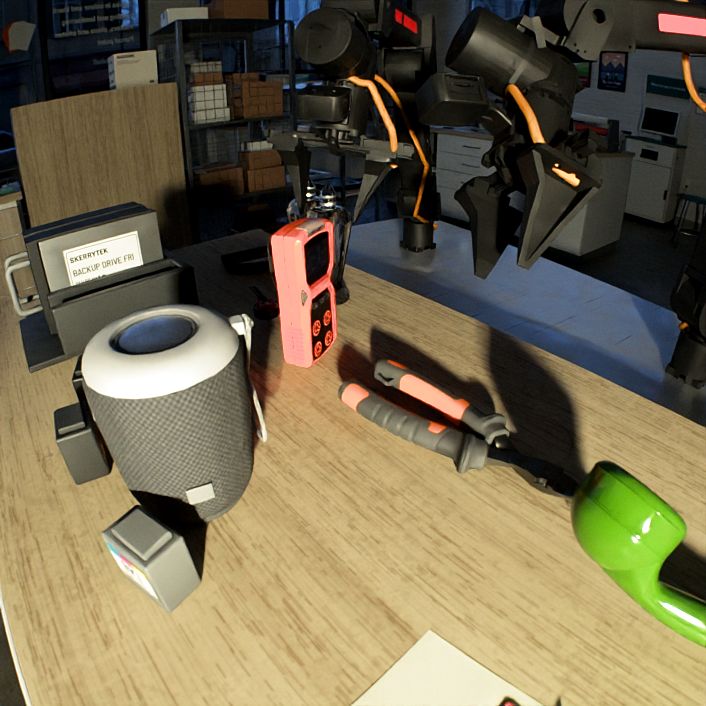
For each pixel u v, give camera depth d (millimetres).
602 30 314
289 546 272
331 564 261
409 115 740
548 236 324
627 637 207
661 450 335
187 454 239
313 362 443
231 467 266
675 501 288
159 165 2358
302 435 363
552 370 440
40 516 275
